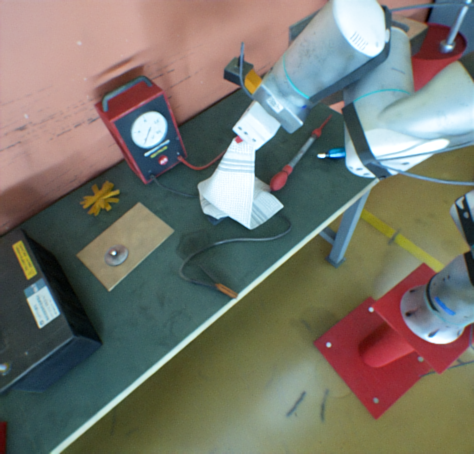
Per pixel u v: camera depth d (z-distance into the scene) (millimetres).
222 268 813
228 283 789
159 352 718
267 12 1089
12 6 662
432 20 1782
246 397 1351
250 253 827
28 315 654
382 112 421
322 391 1331
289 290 1584
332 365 1368
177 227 899
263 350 1445
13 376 590
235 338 1489
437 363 787
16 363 603
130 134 834
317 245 1700
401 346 991
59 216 974
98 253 878
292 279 1613
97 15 770
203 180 984
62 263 879
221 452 1258
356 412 1277
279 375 1382
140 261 849
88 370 715
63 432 654
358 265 1612
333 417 1277
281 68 485
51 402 688
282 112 511
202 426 1313
